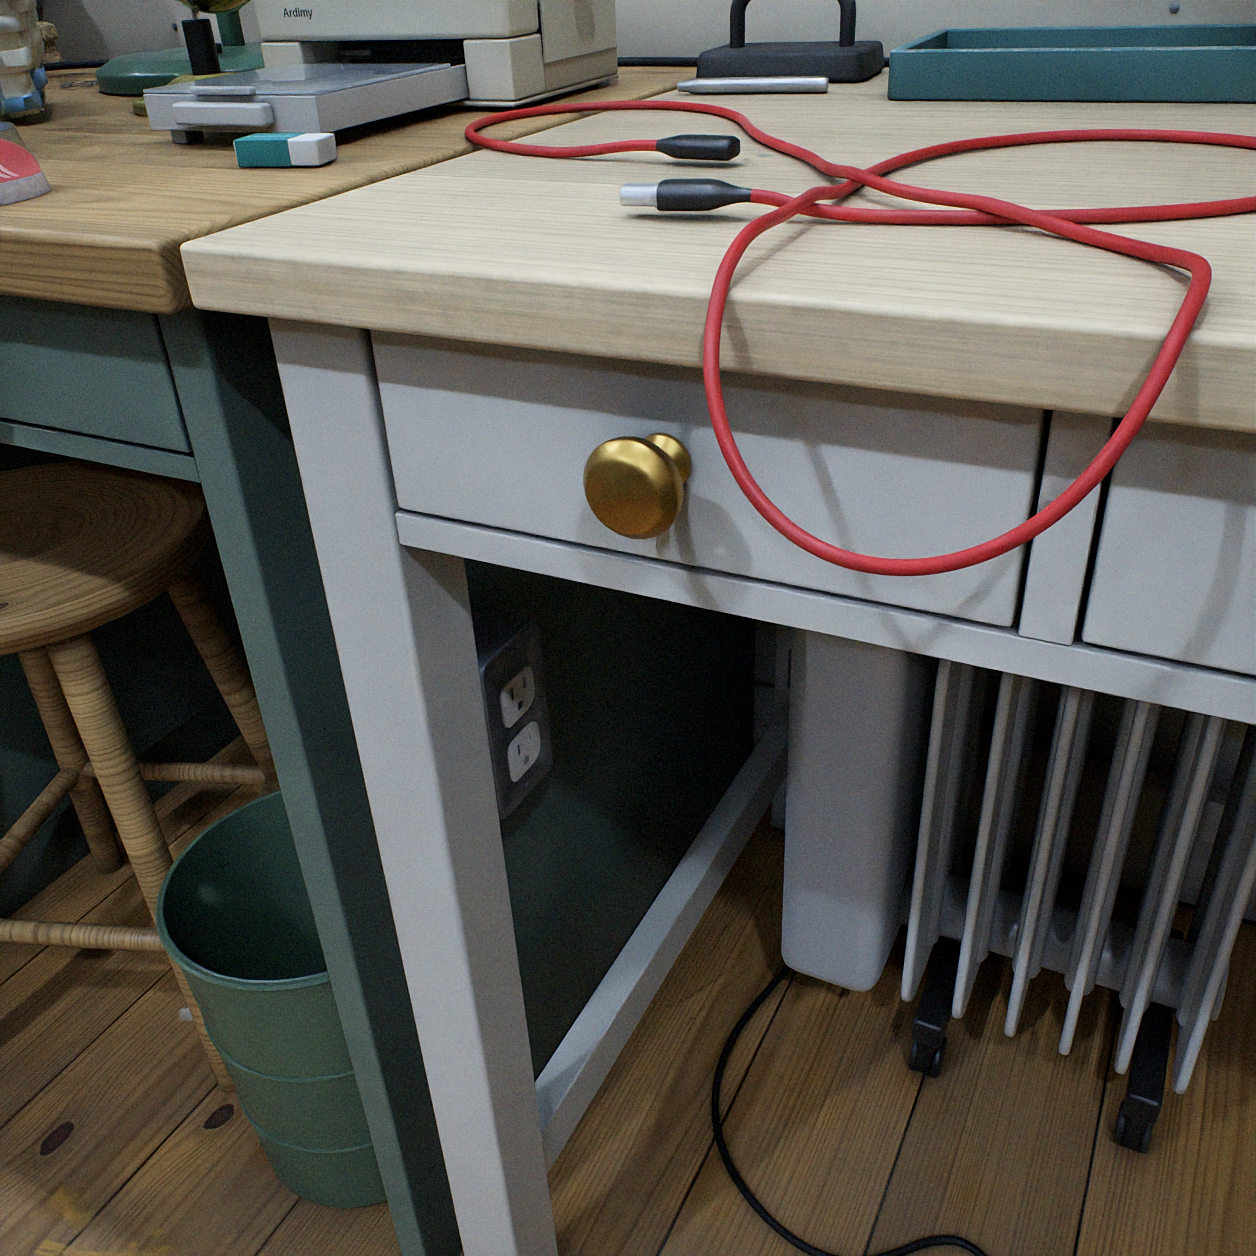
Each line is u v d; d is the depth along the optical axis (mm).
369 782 544
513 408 401
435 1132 770
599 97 701
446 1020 618
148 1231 872
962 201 371
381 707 512
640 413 378
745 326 322
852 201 412
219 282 405
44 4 1104
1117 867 813
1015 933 916
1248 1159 879
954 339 297
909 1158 893
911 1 766
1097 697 845
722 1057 972
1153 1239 830
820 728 817
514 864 795
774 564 382
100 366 495
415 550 471
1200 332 271
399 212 433
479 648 633
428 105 637
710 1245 842
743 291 319
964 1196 864
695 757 1086
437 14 649
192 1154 926
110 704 834
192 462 499
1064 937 902
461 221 414
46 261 441
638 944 876
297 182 499
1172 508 314
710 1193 876
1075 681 353
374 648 495
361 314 383
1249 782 740
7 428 550
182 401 482
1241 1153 884
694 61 823
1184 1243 827
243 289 402
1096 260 329
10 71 692
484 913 588
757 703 1224
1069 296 300
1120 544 326
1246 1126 903
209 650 992
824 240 364
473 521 435
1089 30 676
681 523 392
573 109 646
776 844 1204
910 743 838
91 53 1107
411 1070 725
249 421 489
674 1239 847
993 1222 846
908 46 631
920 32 772
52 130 690
